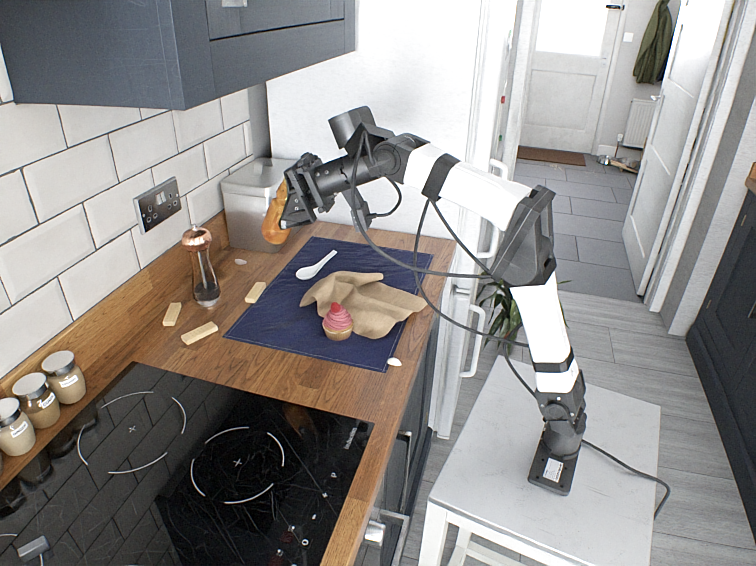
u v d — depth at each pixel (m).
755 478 1.626
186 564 0.612
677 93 2.638
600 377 2.255
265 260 1.318
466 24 1.152
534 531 0.716
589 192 4.311
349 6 1.125
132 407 0.848
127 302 1.025
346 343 1.022
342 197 1.489
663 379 2.240
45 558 0.602
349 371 0.950
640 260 2.910
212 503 0.693
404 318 1.079
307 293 1.133
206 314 1.102
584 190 4.350
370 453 0.784
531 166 4.890
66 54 0.638
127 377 0.913
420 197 1.416
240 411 0.849
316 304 1.143
